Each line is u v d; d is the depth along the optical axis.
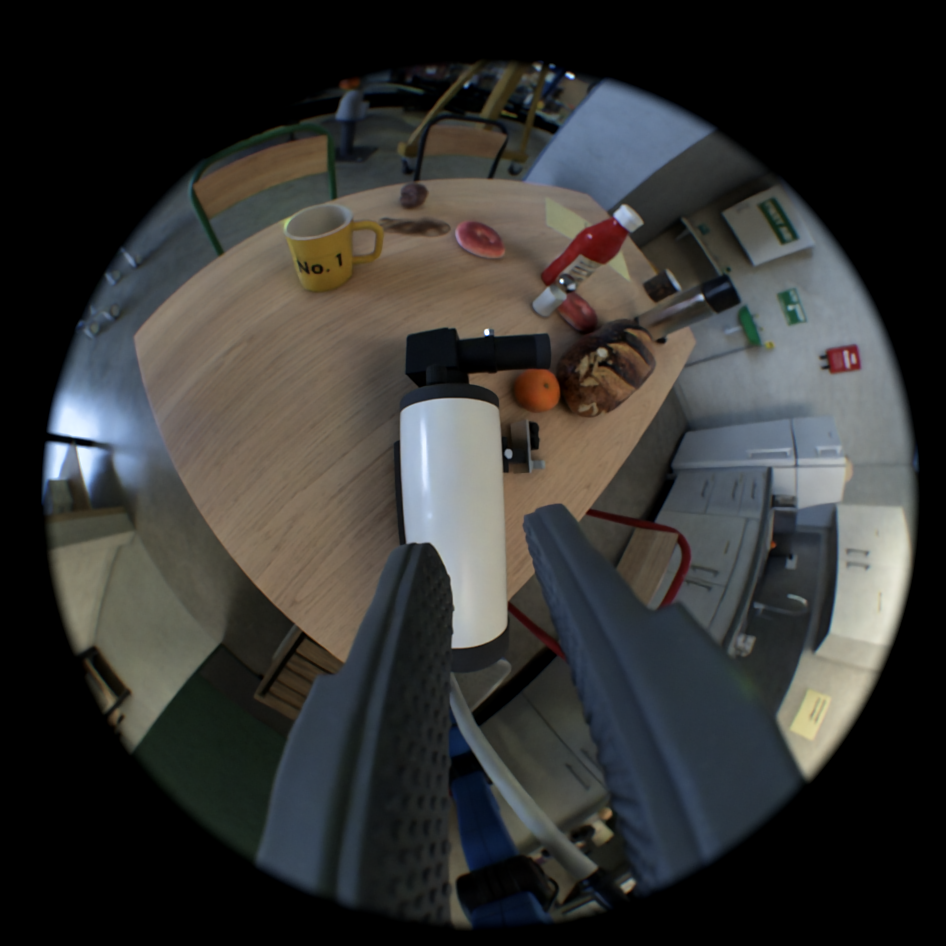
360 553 0.251
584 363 0.278
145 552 0.449
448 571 0.190
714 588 0.803
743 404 1.284
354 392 0.242
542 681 1.070
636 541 0.506
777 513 0.828
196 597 0.588
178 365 0.137
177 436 0.150
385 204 0.218
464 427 0.188
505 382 0.310
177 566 0.549
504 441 0.259
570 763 0.595
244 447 0.195
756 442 1.045
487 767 0.284
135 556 0.409
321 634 0.231
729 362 1.185
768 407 1.079
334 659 0.470
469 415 0.189
